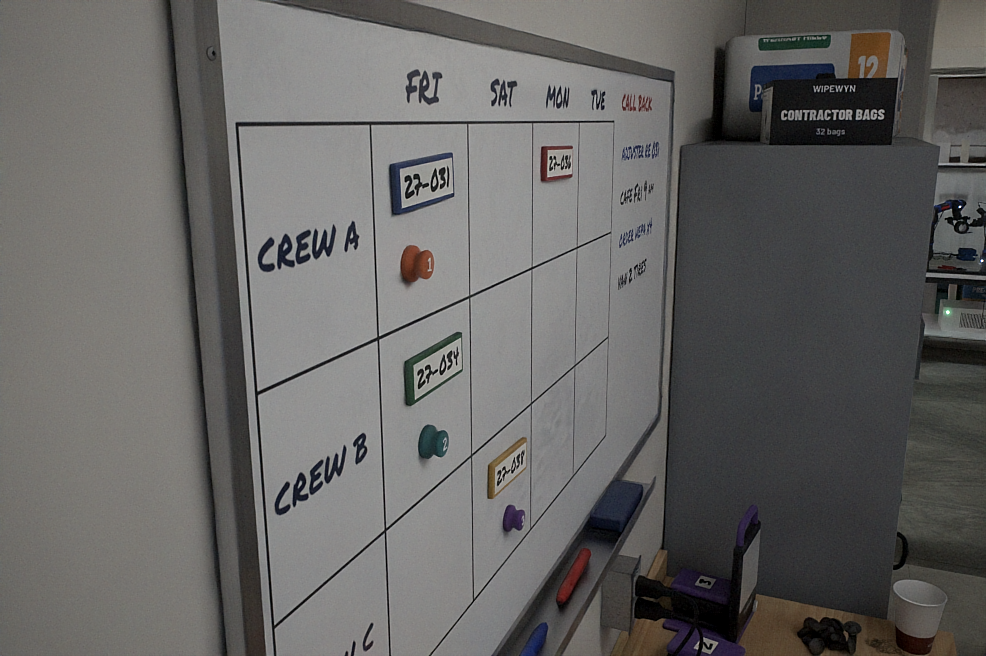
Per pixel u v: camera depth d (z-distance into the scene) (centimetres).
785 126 159.7
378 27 57.3
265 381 49.2
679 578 165.3
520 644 92.7
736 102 191.7
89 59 37.7
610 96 112.0
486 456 82.0
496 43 74.7
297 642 54.5
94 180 38.5
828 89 156.6
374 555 63.0
